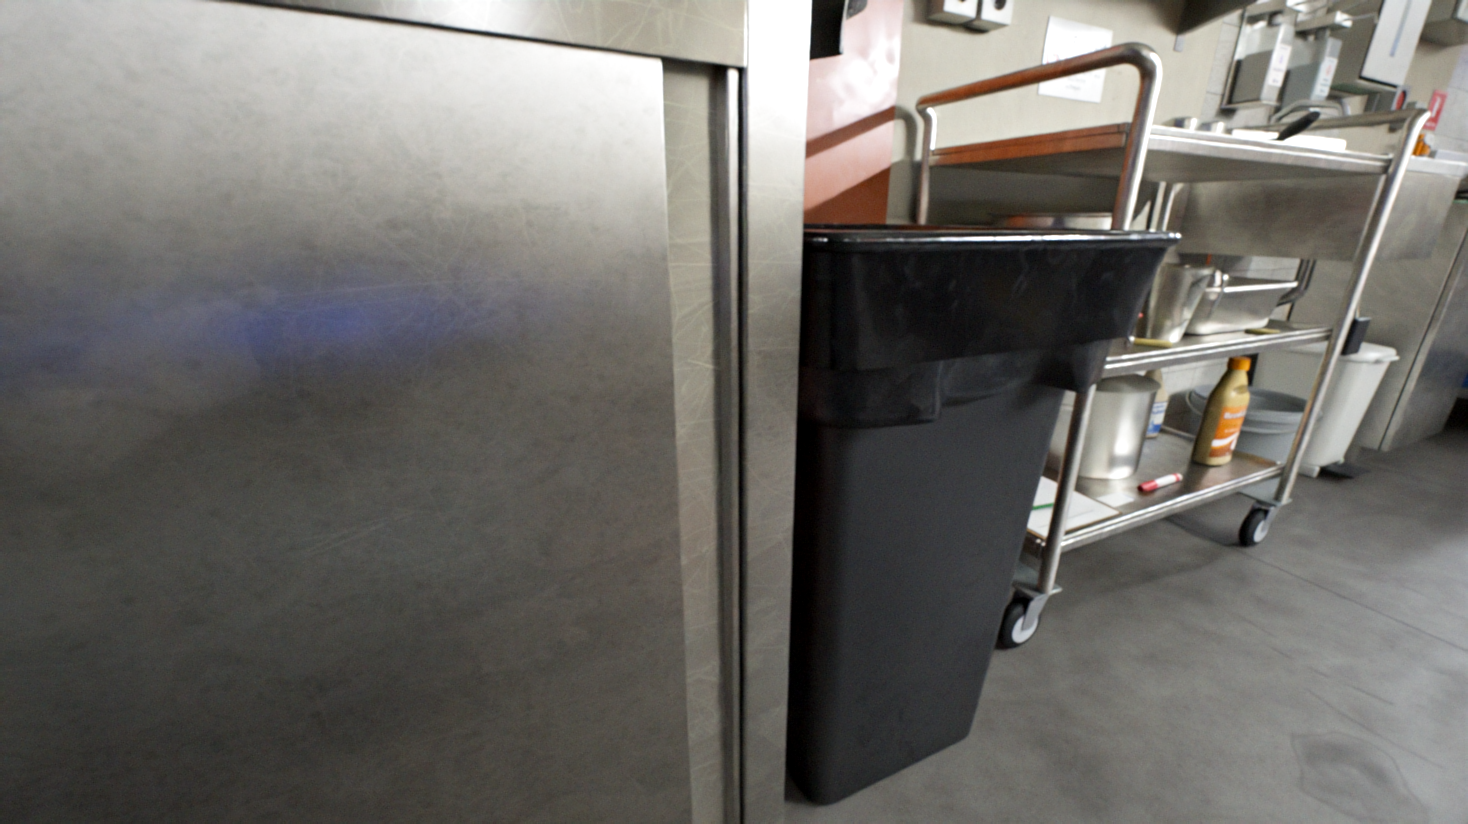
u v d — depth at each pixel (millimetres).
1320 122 1201
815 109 998
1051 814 748
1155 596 1189
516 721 372
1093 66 754
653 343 335
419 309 277
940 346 488
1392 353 1667
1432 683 973
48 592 249
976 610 738
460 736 357
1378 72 1542
